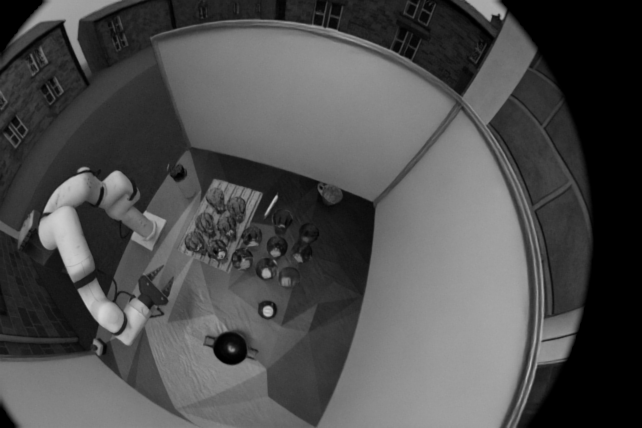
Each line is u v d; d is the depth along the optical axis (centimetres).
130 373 55.1
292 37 37.3
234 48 44.8
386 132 57.6
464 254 28.7
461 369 16.1
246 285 77.9
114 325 30.2
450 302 28.8
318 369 64.5
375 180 83.2
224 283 77.6
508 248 15.0
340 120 62.4
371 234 90.0
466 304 23.4
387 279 63.7
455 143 35.3
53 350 59.0
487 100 20.1
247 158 104.0
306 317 73.6
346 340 69.7
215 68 54.2
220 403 55.8
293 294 77.3
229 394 58.1
